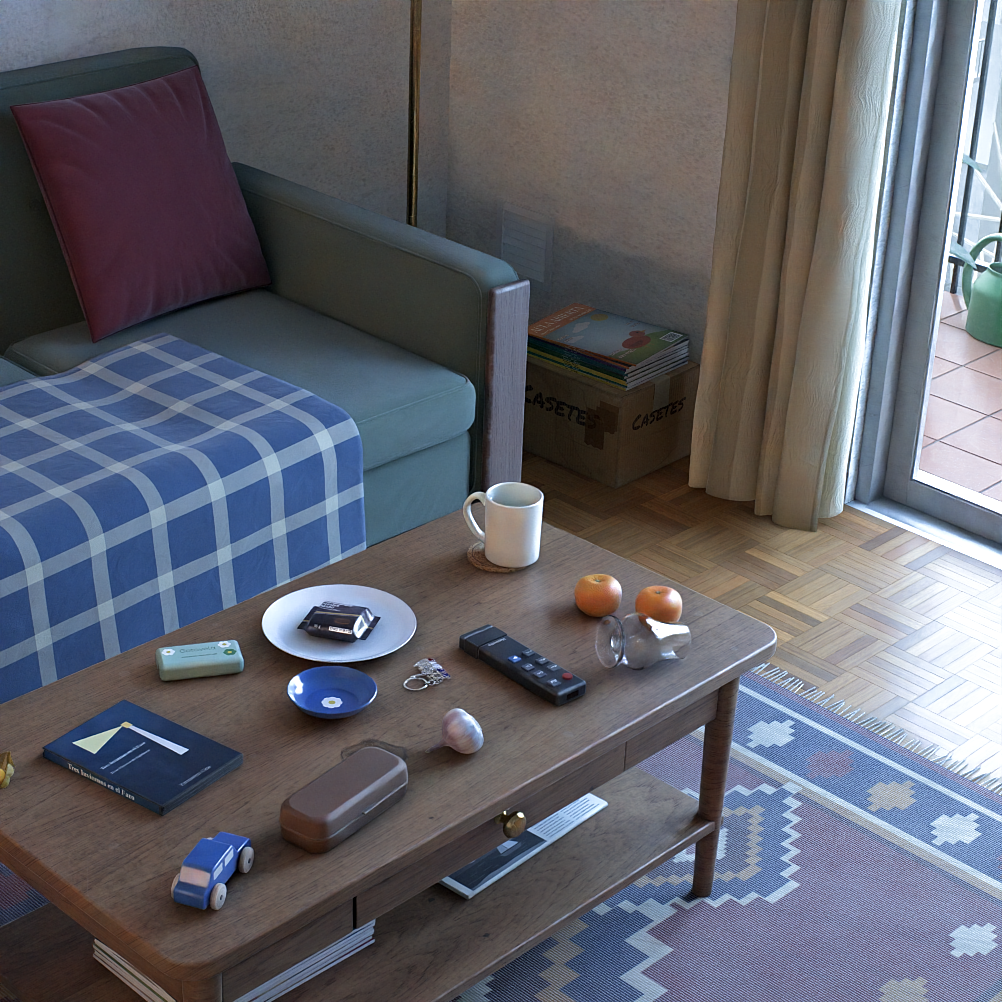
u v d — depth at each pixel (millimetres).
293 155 4178
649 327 4097
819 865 2902
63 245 3430
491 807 2289
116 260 3438
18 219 3504
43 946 2470
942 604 3627
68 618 2912
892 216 3736
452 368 3476
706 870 2803
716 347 3813
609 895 2625
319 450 3168
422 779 2323
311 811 2180
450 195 4535
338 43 4161
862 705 3309
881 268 3781
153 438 3106
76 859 2162
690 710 2630
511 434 3527
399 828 2236
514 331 3438
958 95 3613
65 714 2416
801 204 3573
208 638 2589
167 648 2516
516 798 2319
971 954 2732
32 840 2189
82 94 3551
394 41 4271
